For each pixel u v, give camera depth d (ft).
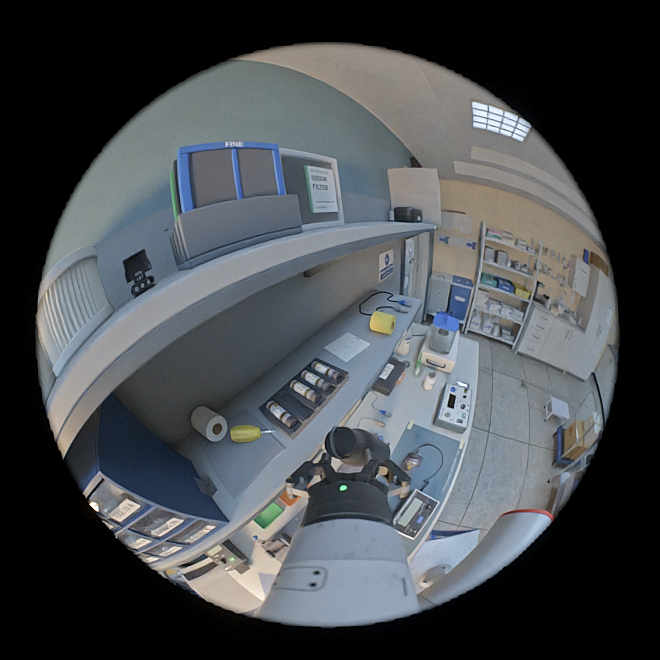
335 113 1.100
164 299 0.246
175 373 0.895
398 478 0.475
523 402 3.975
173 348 0.861
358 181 1.939
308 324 1.843
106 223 0.289
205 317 0.325
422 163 4.168
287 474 0.814
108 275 0.400
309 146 1.173
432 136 1.988
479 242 6.287
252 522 1.278
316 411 1.113
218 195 0.378
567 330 2.986
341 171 1.639
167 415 0.857
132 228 0.435
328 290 1.944
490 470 2.776
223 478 0.759
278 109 0.688
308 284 1.681
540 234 3.329
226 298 0.353
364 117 1.449
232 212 0.407
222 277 0.336
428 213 2.278
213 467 0.813
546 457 1.642
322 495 0.354
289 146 1.033
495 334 6.842
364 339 1.761
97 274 0.217
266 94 0.473
